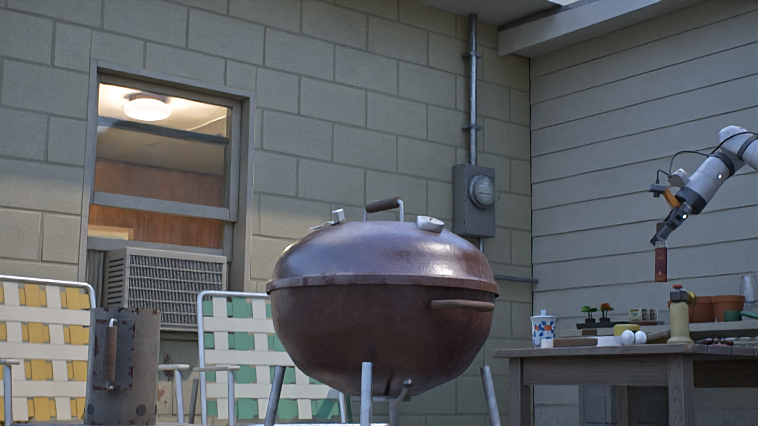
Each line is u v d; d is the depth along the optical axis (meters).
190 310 4.524
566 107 5.866
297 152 5.060
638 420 4.871
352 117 5.290
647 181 5.368
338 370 2.070
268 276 4.878
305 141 5.096
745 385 2.713
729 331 4.319
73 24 4.449
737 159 2.690
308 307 2.054
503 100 5.959
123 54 4.571
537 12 5.787
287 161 5.020
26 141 4.264
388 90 5.454
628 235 5.429
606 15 5.366
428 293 2.022
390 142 5.421
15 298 3.490
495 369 5.670
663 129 5.331
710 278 5.020
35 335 3.493
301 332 2.075
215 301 3.943
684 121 5.228
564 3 5.657
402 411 5.254
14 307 3.473
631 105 5.508
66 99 4.389
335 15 5.303
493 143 5.871
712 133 5.096
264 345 3.955
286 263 2.126
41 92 4.327
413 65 5.580
